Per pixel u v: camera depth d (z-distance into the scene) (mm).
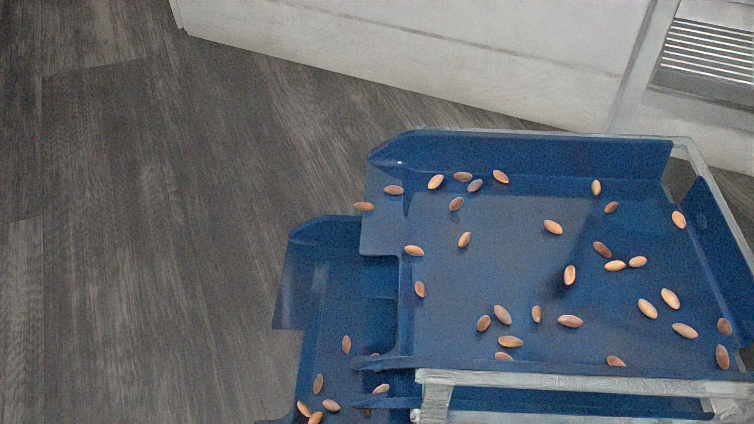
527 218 544
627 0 745
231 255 726
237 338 644
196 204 787
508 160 576
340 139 884
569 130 901
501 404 445
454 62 899
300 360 580
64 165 839
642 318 468
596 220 543
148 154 857
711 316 470
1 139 878
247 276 703
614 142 560
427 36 887
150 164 842
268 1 962
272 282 697
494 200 560
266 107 938
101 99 950
